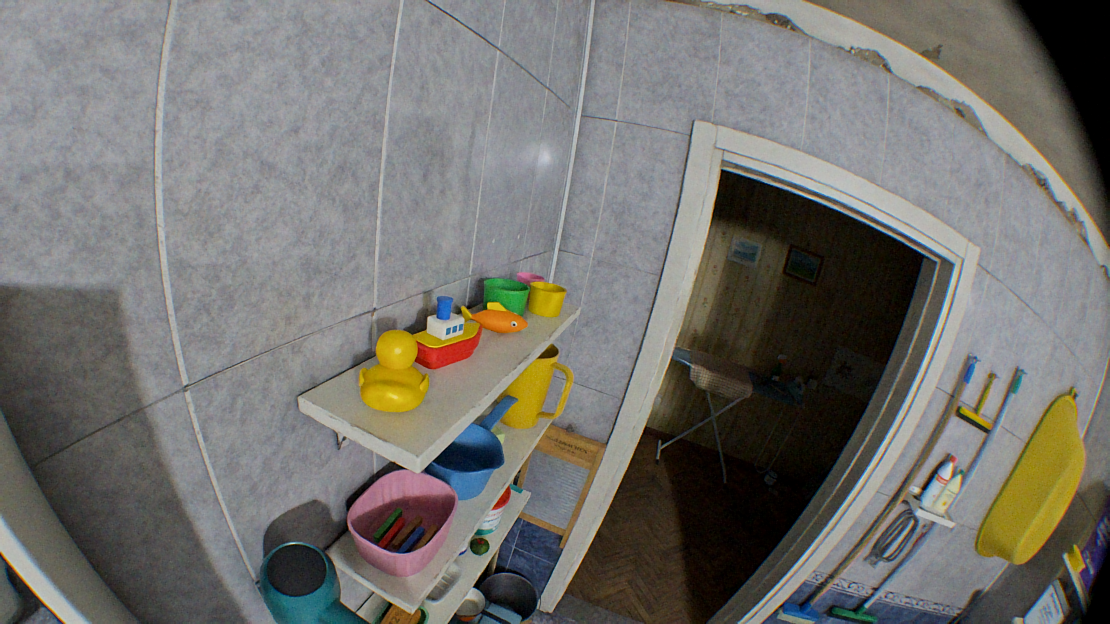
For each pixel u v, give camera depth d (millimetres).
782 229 2170
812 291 2194
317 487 486
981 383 500
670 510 2438
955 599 590
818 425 2453
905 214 550
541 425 905
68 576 118
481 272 723
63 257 159
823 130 614
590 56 837
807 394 2443
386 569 500
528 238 884
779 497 2565
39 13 62
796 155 676
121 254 198
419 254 528
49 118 112
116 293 204
